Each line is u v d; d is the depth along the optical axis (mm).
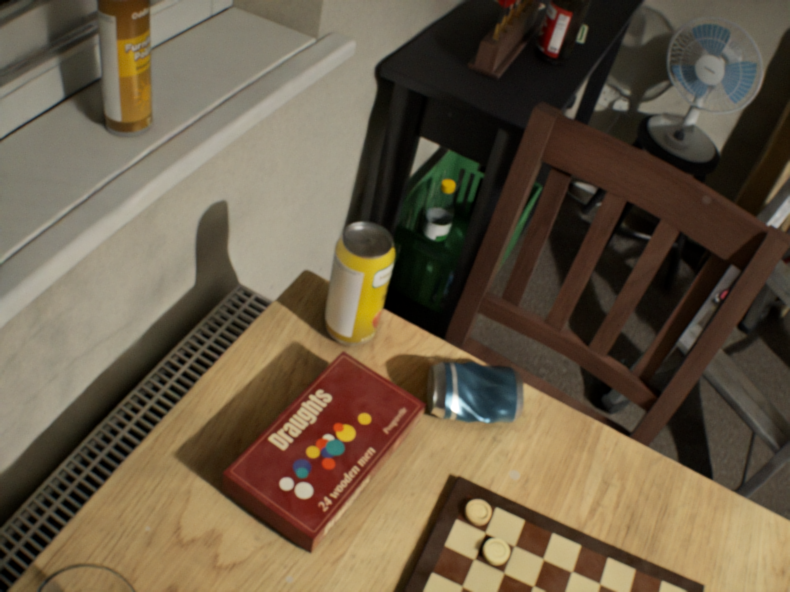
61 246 658
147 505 696
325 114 1153
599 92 2030
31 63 748
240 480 689
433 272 1635
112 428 894
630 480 820
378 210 1465
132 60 716
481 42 1224
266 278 1255
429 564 703
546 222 1134
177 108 833
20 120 761
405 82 1219
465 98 1195
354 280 791
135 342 943
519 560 722
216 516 704
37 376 768
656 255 1064
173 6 909
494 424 842
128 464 722
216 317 1039
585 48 1422
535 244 1163
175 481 720
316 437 738
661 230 1041
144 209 822
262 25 1001
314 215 1320
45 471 866
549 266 2198
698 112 1918
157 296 943
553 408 872
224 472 691
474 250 1410
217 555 677
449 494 762
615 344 2029
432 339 911
